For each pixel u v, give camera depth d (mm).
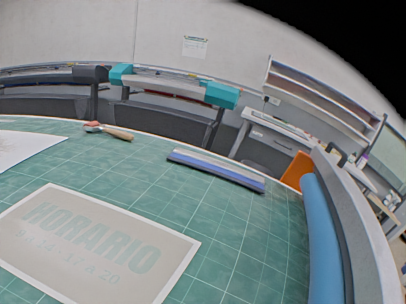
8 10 734
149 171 469
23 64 1745
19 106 1852
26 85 1868
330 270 231
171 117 1374
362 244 166
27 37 1271
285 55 540
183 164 499
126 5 598
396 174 668
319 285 237
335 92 553
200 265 331
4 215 382
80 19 911
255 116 1029
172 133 1538
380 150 663
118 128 636
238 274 323
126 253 339
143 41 1077
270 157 1664
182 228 372
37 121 676
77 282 311
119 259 333
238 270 327
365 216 176
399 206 835
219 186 453
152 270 323
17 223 371
